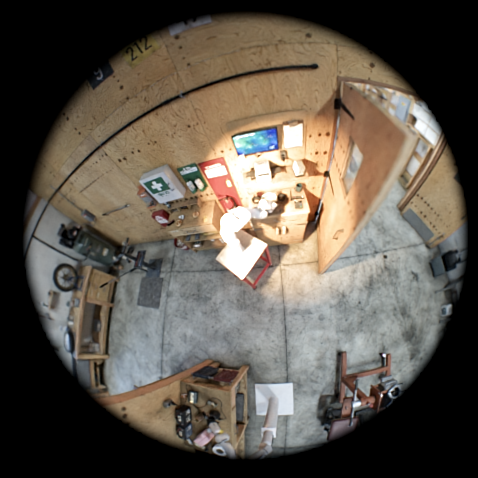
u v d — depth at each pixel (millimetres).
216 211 2107
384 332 1469
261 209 1422
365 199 791
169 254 2989
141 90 798
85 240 2273
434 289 1390
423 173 1405
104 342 2158
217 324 2140
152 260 3019
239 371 1525
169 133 1208
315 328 1806
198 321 2220
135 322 2417
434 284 1423
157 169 1522
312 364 1577
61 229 1897
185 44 554
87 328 2192
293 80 827
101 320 2360
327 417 1053
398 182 2480
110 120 943
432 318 1206
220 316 2192
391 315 1540
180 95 878
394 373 1096
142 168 1527
